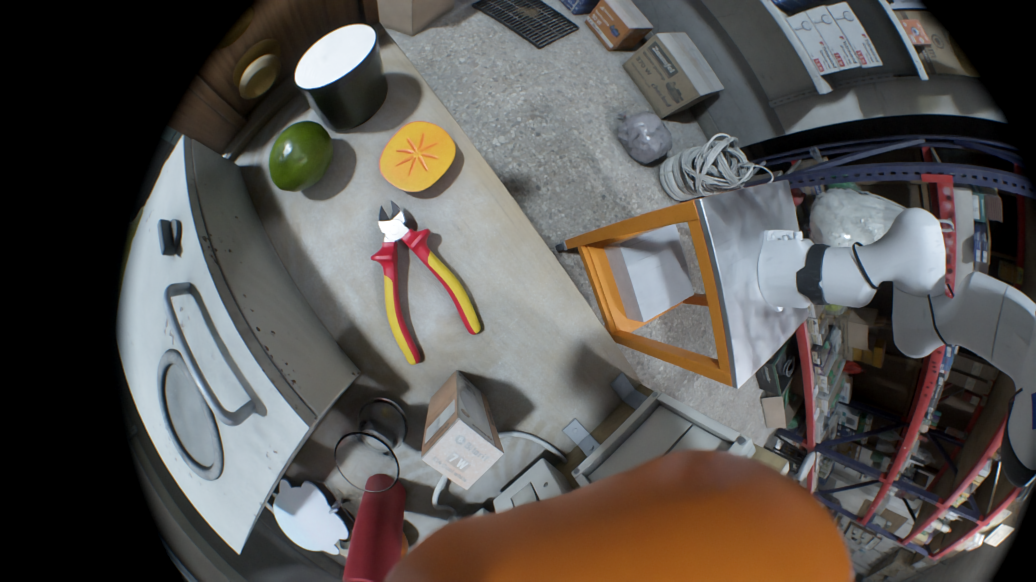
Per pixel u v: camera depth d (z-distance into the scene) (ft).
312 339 0.584
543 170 3.246
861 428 5.809
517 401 1.040
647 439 0.936
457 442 0.587
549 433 1.121
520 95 2.875
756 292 1.720
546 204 3.355
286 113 0.409
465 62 2.429
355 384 0.769
